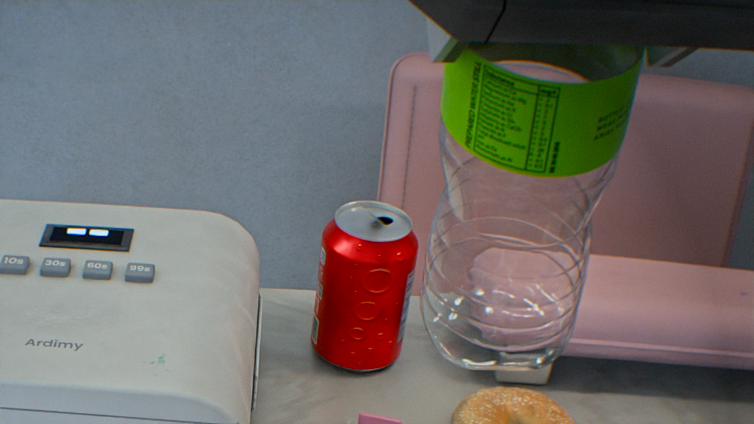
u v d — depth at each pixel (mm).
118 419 624
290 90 1325
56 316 660
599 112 338
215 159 1387
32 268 699
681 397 806
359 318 771
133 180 1407
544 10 259
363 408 779
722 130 1102
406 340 843
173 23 1273
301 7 1258
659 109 1091
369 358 793
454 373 815
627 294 772
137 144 1375
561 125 340
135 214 755
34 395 618
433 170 1128
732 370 836
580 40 278
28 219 745
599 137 348
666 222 1158
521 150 352
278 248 1467
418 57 1084
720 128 1101
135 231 737
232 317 683
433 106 1092
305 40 1284
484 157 362
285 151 1378
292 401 782
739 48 279
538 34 275
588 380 816
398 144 1119
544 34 275
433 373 813
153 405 616
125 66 1309
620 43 279
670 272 800
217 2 1256
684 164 1123
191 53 1297
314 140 1367
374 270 746
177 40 1287
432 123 1102
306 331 846
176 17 1269
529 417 748
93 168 1397
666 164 1123
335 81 1316
